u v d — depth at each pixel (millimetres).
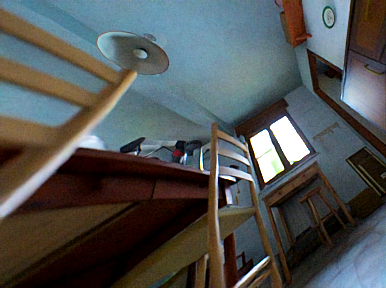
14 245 458
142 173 581
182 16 1744
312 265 1267
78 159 445
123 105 2078
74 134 306
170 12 1683
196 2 1723
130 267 883
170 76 2087
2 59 296
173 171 656
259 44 2394
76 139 306
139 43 1420
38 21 1300
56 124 1952
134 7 1566
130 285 473
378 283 536
